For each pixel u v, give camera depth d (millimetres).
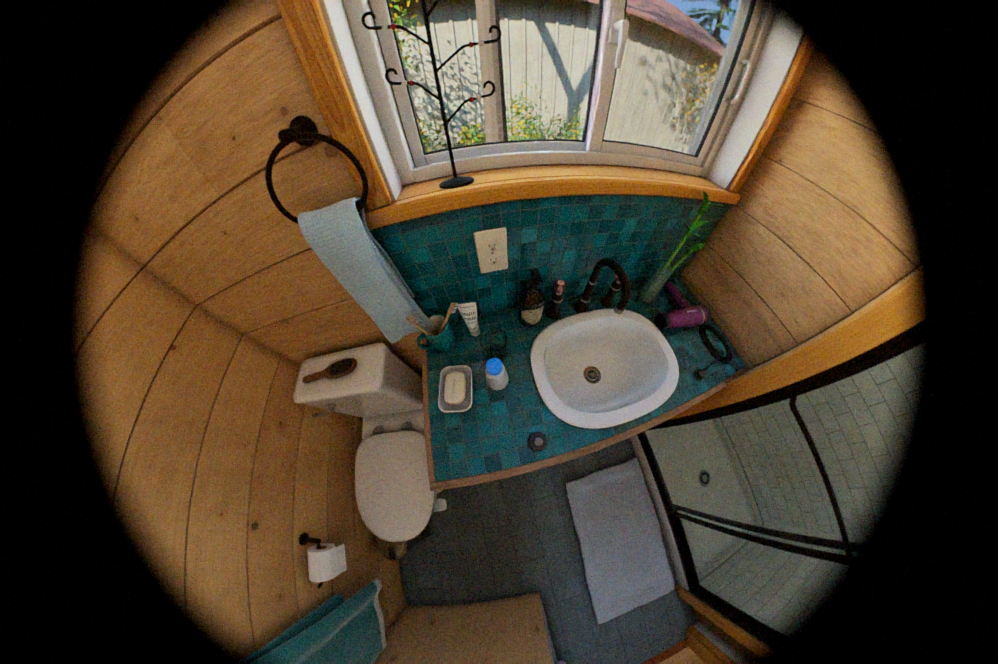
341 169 228
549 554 748
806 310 261
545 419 445
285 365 566
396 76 204
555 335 570
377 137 228
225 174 149
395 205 286
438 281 471
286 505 384
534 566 717
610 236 459
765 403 337
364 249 272
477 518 877
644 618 458
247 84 85
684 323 512
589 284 521
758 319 403
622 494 875
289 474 445
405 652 300
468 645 354
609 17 140
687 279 650
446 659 288
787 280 300
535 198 333
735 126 258
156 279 171
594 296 649
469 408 470
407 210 296
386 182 269
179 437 179
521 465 393
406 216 304
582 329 618
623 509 828
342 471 682
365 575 505
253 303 354
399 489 629
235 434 323
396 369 646
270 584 202
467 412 464
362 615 330
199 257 210
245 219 215
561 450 403
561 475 983
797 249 257
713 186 363
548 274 537
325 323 494
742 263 423
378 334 602
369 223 294
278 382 520
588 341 680
